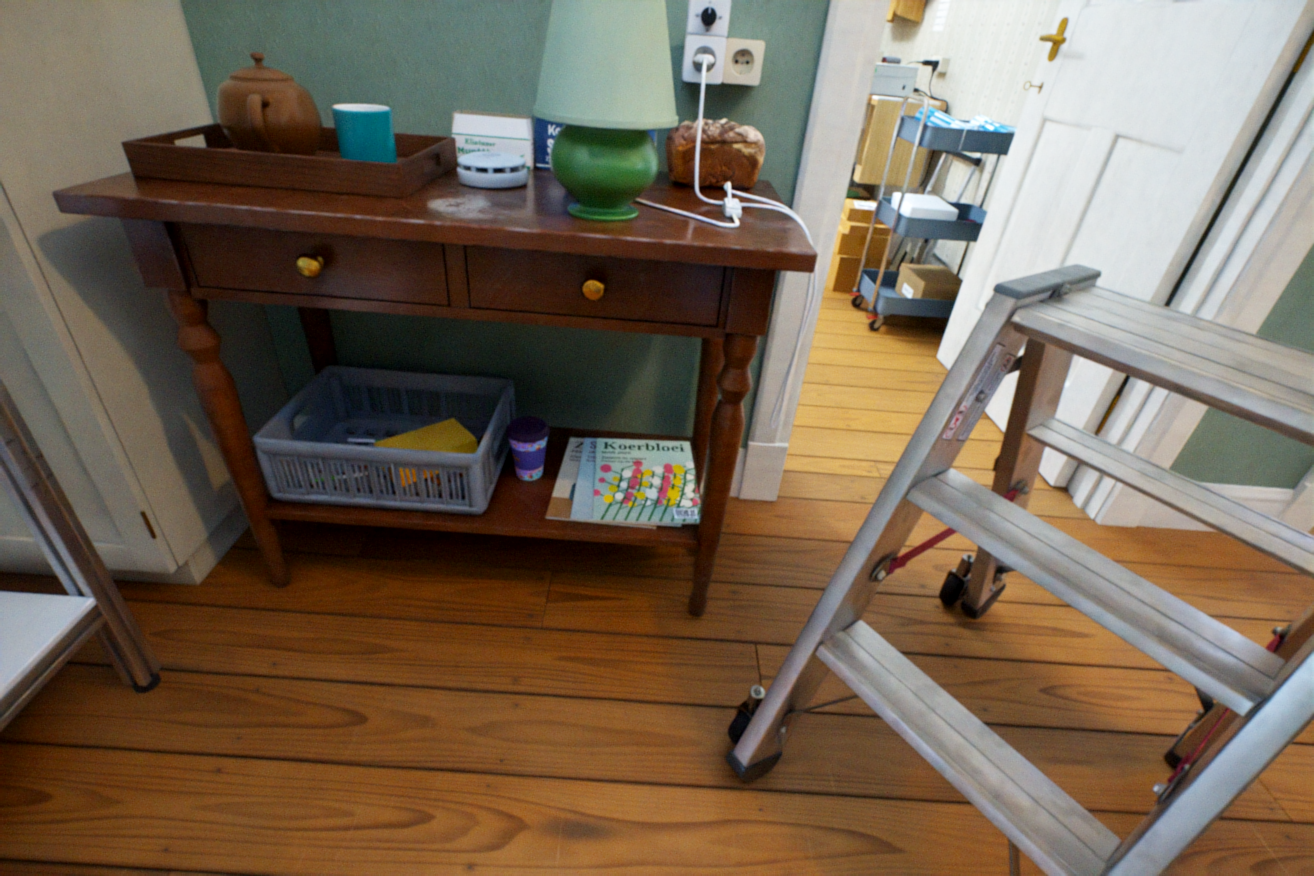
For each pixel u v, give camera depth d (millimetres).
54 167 876
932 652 1246
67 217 901
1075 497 1705
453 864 873
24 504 831
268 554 1205
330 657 1135
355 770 971
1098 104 1656
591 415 1514
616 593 1314
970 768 738
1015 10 2571
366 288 909
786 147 1183
